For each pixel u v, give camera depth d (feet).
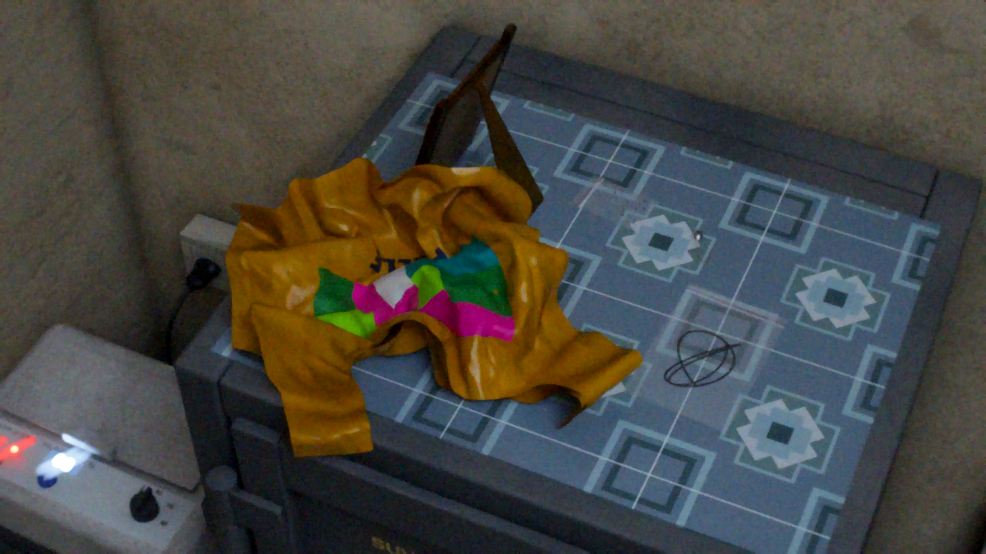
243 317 3.544
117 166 5.638
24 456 4.782
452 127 3.678
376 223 3.733
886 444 3.338
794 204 3.883
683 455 3.314
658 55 4.185
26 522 4.765
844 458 3.303
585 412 3.402
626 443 3.339
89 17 5.156
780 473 3.277
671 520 3.192
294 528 3.727
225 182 5.446
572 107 4.170
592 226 3.826
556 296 3.601
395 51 4.624
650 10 4.091
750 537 3.159
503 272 3.514
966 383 4.498
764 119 4.135
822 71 3.972
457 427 3.373
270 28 4.797
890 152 4.050
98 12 5.117
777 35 3.959
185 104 5.246
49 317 5.514
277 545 3.804
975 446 4.662
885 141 4.033
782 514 3.199
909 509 5.005
